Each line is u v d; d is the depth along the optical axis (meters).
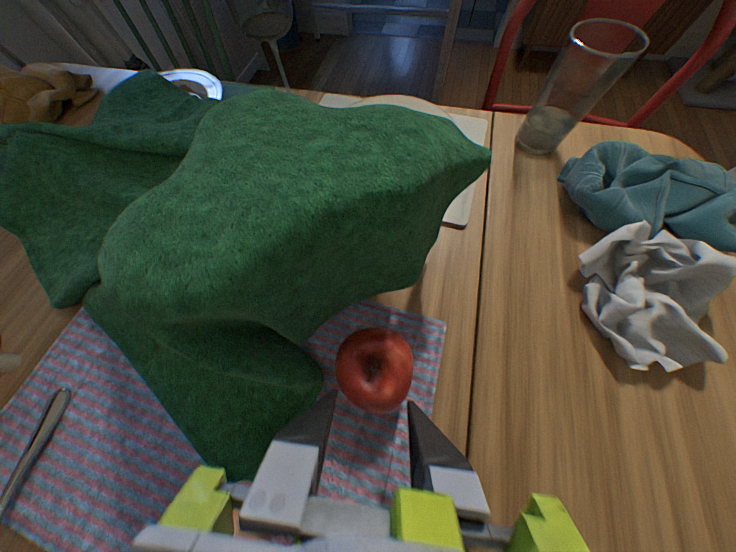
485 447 0.212
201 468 0.105
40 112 0.405
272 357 0.183
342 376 0.187
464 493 0.099
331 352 0.246
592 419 0.217
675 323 0.219
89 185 0.320
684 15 1.213
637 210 0.267
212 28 0.594
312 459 0.104
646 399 0.222
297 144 0.156
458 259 0.286
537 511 0.094
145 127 0.345
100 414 0.232
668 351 0.235
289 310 0.168
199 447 0.214
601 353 0.239
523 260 0.282
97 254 0.304
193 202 0.134
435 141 0.151
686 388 0.224
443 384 0.233
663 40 1.305
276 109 0.169
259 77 1.758
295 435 0.124
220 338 0.158
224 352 0.154
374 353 0.191
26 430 0.230
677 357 0.232
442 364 0.241
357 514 0.091
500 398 0.227
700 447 0.206
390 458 0.208
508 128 0.371
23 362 0.260
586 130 0.363
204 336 0.148
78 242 0.315
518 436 0.214
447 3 2.079
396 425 0.218
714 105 1.400
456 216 0.303
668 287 0.246
